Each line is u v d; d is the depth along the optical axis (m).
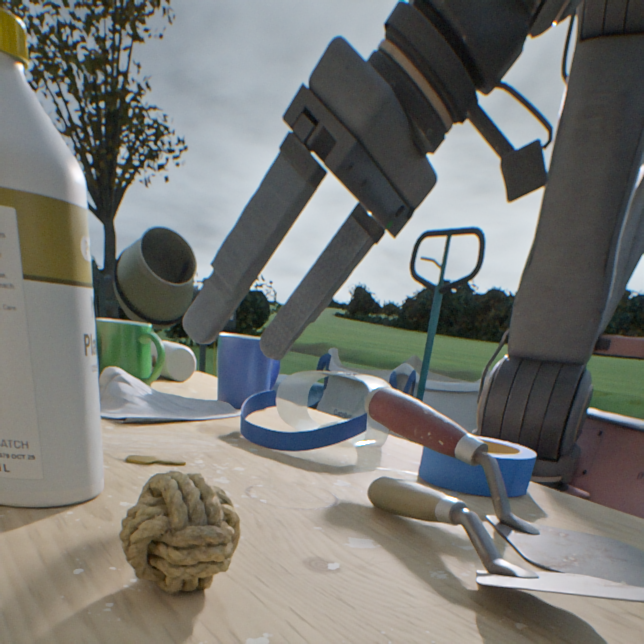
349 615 0.275
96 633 0.237
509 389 0.744
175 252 4.121
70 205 0.310
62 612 0.249
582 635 0.282
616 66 0.572
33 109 0.293
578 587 0.271
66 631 0.236
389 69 0.320
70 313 0.328
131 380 0.730
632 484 0.735
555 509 0.498
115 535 0.336
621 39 0.568
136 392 0.714
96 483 0.387
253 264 0.351
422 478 0.544
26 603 0.253
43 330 0.320
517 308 0.733
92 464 0.377
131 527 0.251
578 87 0.595
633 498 0.729
